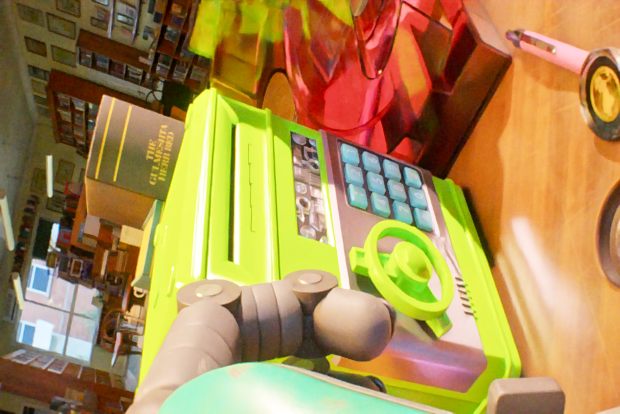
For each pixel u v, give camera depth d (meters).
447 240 0.330
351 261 0.274
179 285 0.236
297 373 0.110
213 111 0.310
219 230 0.258
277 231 0.275
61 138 13.563
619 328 0.242
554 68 0.320
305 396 0.103
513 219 0.330
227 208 0.272
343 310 0.184
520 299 0.310
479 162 0.375
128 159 0.407
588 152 0.282
